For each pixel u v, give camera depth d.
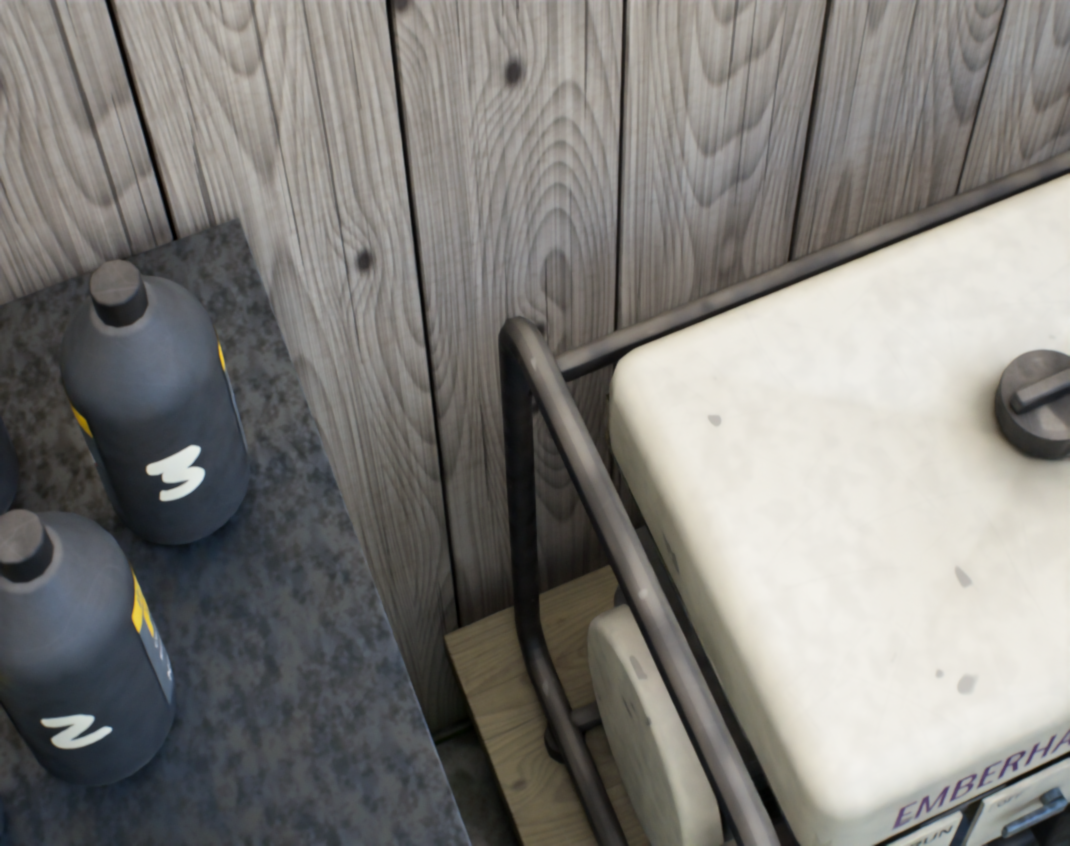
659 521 1.350
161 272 1.245
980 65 1.530
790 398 1.334
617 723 1.592
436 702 2.021
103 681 0.947
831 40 1.417
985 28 1.493
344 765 1.047
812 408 1.329
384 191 1.327
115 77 1.134
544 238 1.454
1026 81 1.580
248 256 1.251
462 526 1.748
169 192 1.233
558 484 1.766
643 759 1.527
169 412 1.008
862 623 1.234
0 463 1.109
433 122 1.293
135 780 1.045
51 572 0.907
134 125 1.171
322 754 1.051
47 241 1.217
